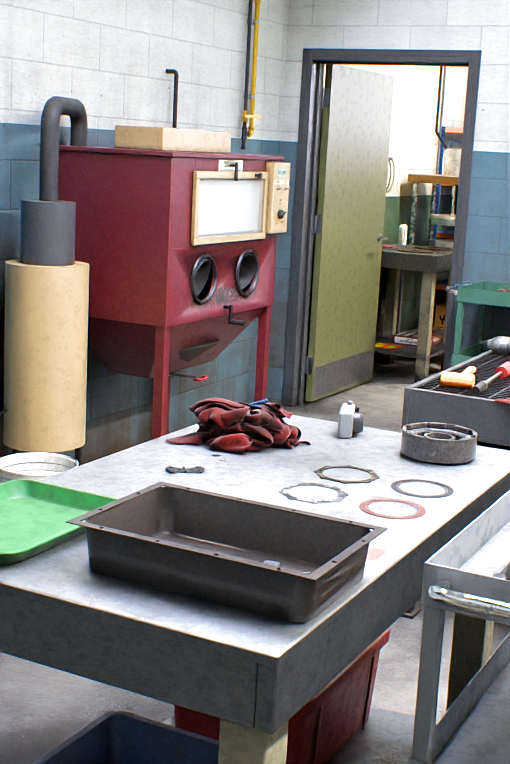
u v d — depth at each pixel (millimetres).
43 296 4605
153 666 1639
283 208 5581
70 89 5098
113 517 1869
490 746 2189
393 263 8029
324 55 6741
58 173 4676
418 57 6487
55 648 1717
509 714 2320
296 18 6797
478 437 3780
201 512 1967
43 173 4645
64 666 1714
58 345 4660
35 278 4590
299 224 6971
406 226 8635
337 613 1714
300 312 7102
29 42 4814
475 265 6522
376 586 1854
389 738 2765
